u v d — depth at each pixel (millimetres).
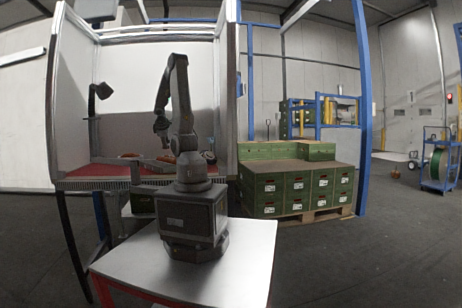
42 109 2622
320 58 9049
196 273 567
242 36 8236
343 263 1424
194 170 652
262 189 2029
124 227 2056
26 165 2631
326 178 2166
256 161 2650
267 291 488
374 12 7023
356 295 1059
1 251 1121
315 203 2171
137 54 1407
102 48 1342
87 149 1295
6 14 4452
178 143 681
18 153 2572
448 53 4799
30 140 2616
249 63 4049
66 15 840
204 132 1570
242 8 8024
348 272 1305
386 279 1135
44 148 2695
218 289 500
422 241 1472
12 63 2353
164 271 565
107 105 1404
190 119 700
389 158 6281
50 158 834
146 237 762
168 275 548
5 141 2479
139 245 699
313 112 5910
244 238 781
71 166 1067
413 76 6558
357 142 4603
